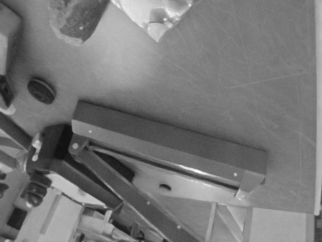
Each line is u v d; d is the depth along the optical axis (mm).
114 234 3451
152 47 342
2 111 684
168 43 327
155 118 482
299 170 459
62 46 402
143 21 254
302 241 1644
